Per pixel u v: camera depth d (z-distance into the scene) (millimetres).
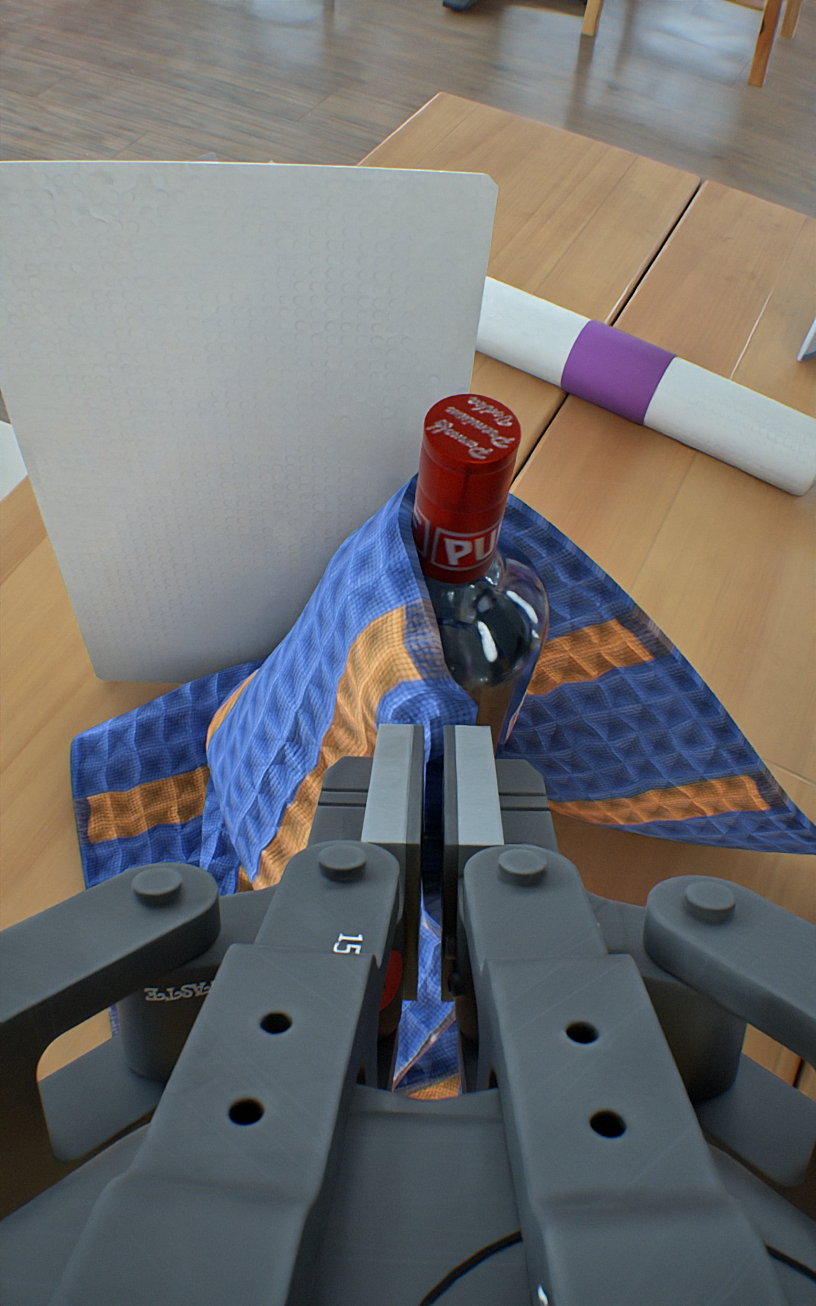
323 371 196
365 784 129
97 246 172
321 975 75
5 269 176
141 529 235
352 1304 54
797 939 87
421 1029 185
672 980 89
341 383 199
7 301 182
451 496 143
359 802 124
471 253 174
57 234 170
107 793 262
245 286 180
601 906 102
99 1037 234
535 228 429
